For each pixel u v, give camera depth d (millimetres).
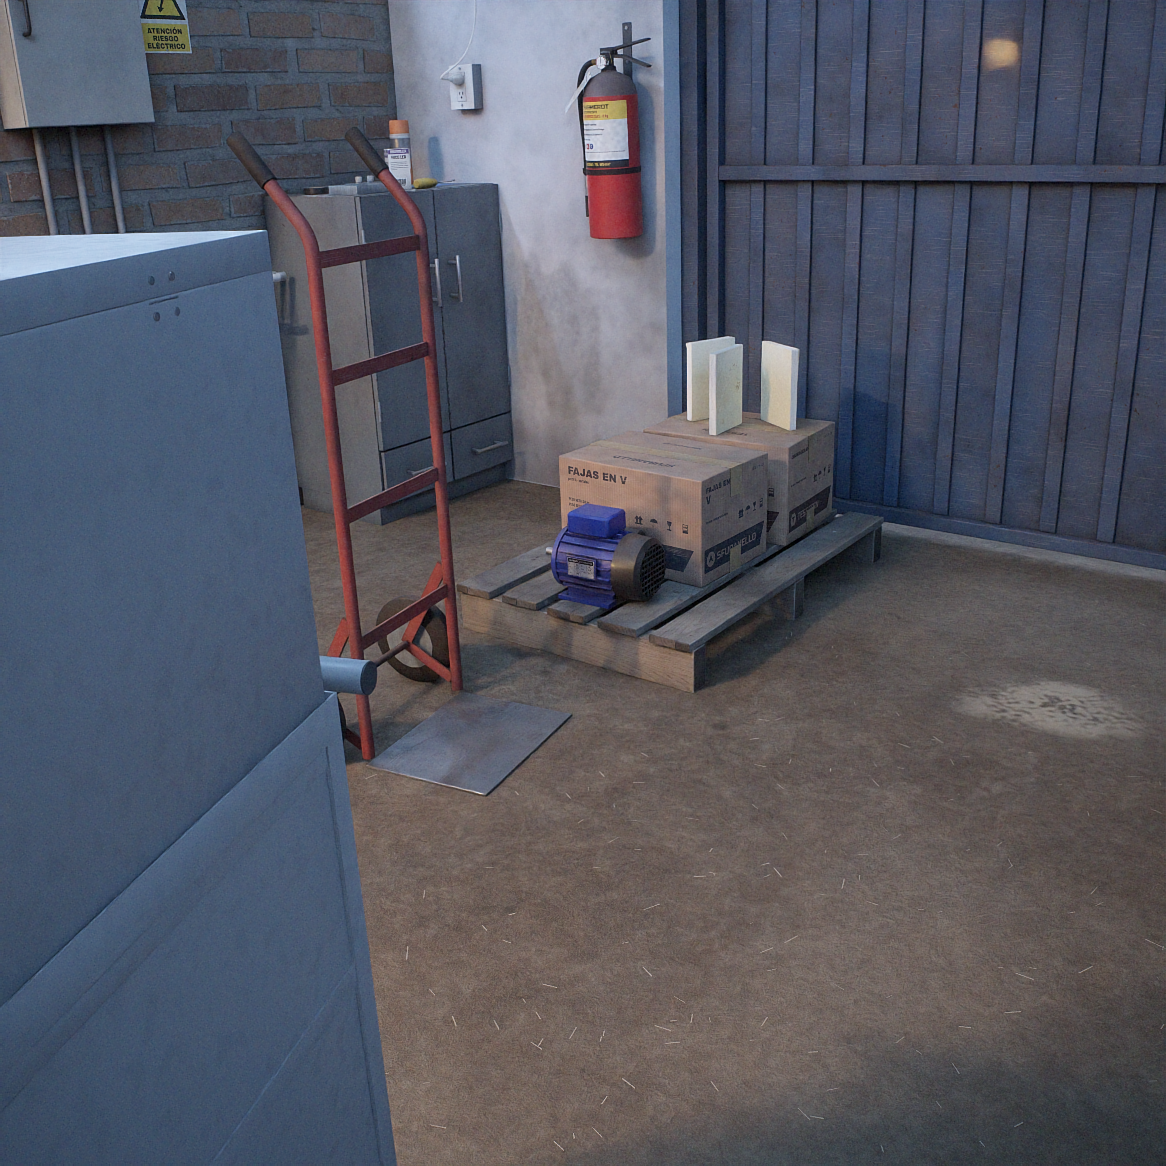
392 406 3570
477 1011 1647
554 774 2244
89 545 627
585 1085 1511
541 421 3958
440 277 3629
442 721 2449
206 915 756
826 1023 1599
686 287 3560
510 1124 1455
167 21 3192
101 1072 663
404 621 2341
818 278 3365
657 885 1906
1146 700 2429
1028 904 1821
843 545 3034
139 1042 695
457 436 3827
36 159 2985
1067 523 3153
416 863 1987
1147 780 2140
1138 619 2812
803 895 1867
